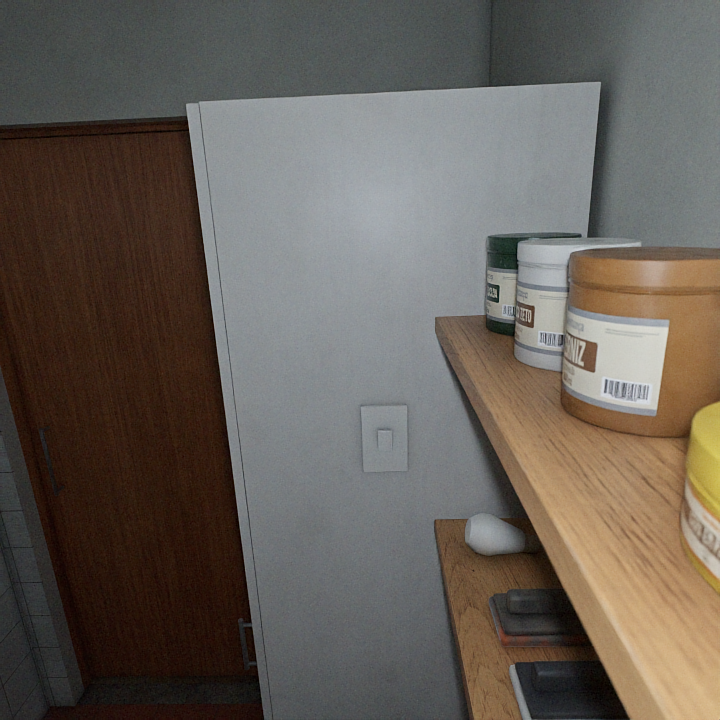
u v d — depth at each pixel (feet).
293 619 2.986
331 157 2.234
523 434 1.109
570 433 1.104
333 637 3.018
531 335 1.542
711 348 1.008
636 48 1.918
